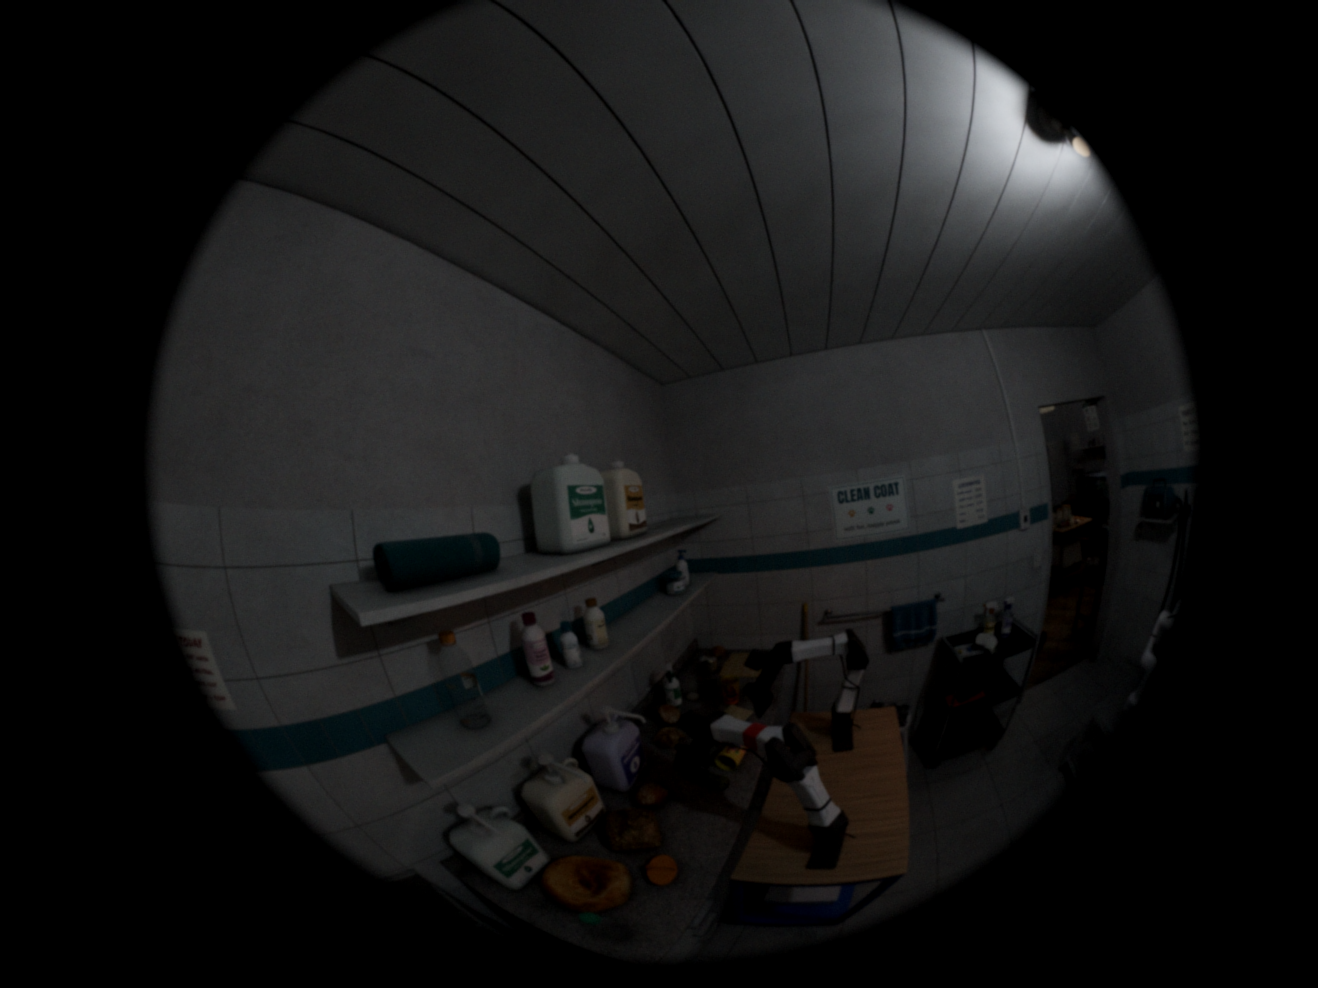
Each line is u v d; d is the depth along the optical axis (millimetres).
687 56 214
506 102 254
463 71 137
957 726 945
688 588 1473
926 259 766
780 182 551
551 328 1075
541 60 177
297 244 227
